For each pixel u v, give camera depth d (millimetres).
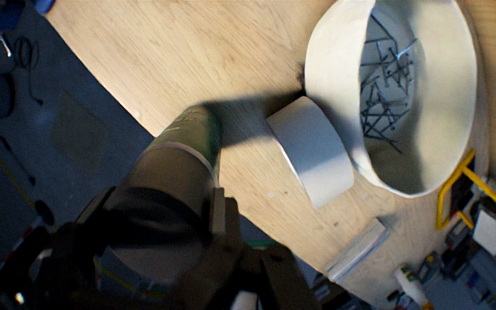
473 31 238
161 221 81
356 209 361
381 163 264
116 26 201
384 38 237
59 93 921
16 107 849
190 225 83
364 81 260
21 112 878
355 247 383
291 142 184
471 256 815
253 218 336
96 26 194
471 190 416
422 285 572
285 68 253
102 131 1062
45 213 1175
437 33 182
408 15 204
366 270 461
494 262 498
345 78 151
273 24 230
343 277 385
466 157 369
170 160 104
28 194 1127
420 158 238
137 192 77
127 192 77
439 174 196
